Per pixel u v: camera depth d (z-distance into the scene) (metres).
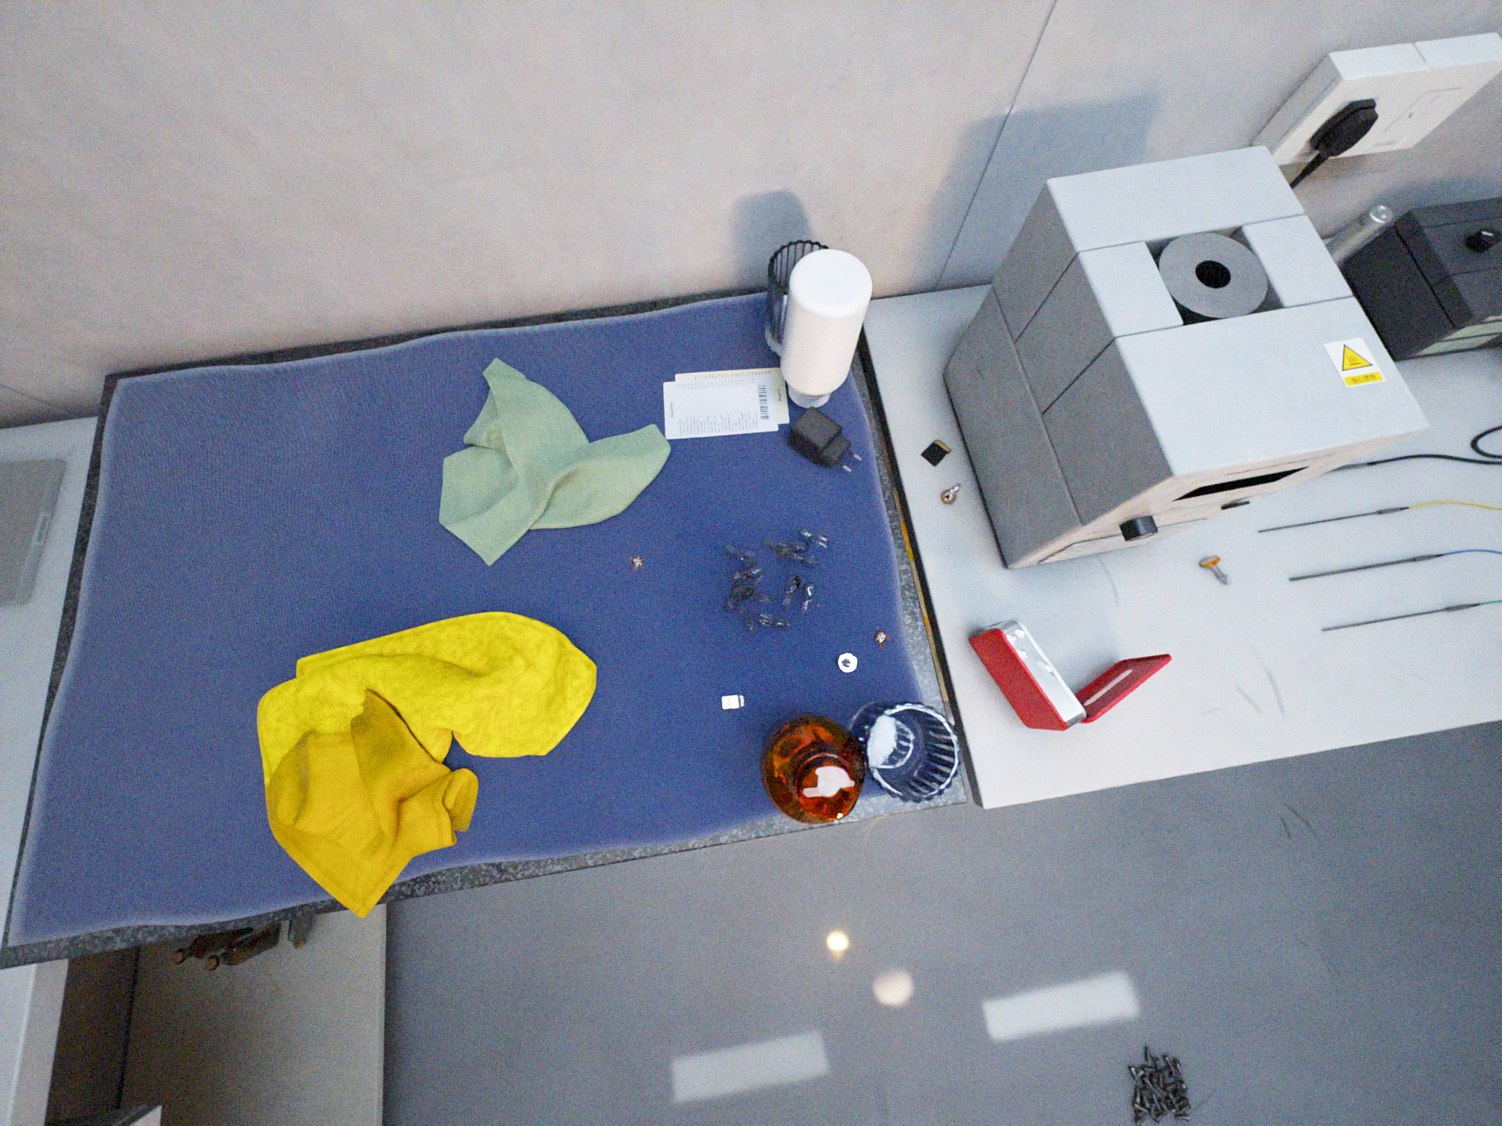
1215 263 0.414
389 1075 1.159
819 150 0.521
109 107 0.404
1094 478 0.444
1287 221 0.420
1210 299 0.403
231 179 0.464
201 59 0.386
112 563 0.578
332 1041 1.033
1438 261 0.633
